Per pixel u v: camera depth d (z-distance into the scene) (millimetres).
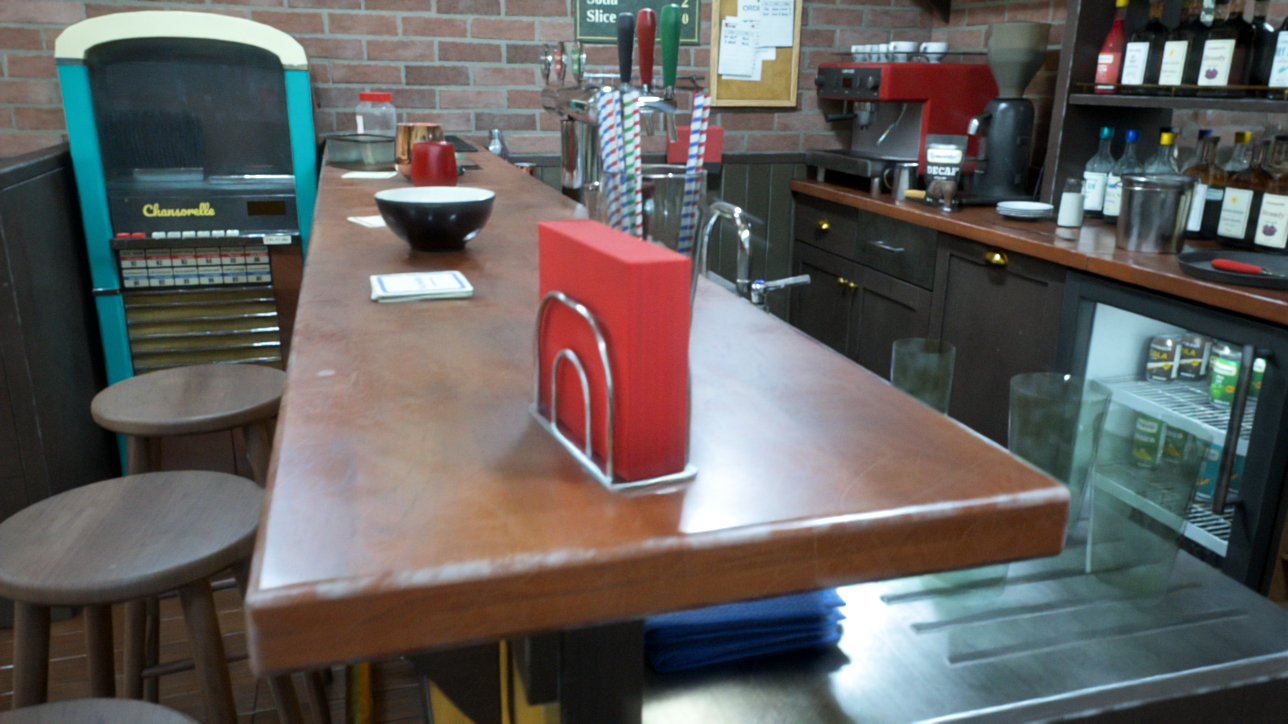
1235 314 1911
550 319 621
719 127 3486
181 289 2749
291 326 2847
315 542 470
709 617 718
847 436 618
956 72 3186
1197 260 2128
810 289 3675
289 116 2670
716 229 3665
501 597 458
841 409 668
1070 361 2338
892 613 790
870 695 686
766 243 3744
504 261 1157
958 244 2746
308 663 439
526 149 3374
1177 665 730
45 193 2431
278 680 1452
